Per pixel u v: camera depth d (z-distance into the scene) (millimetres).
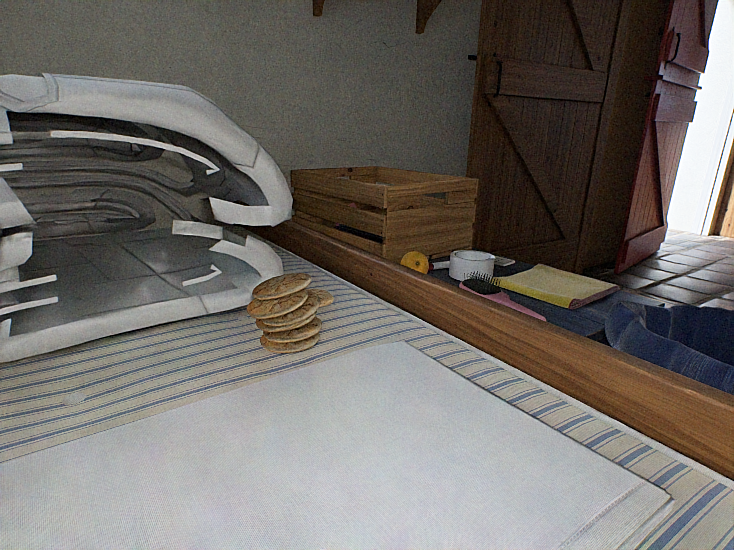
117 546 311
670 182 3011
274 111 1447
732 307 2226
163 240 1053
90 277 797
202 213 1404
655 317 732
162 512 338
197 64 1289
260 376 558
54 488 357
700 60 2729
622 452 440
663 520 363
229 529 325
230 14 1303
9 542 313
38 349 565
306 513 339
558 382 570
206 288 752
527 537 321
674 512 371
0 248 529
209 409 454
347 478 373
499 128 1874
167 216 1349
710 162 3654
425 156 1847
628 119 2623
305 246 1088
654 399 479
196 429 426
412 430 433
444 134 1873
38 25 1081
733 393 504
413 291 778
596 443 451
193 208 1385
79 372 562
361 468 384
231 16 1306
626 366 498
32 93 512
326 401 475
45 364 576
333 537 319
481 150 1849
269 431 427
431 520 333
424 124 1801
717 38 3540
